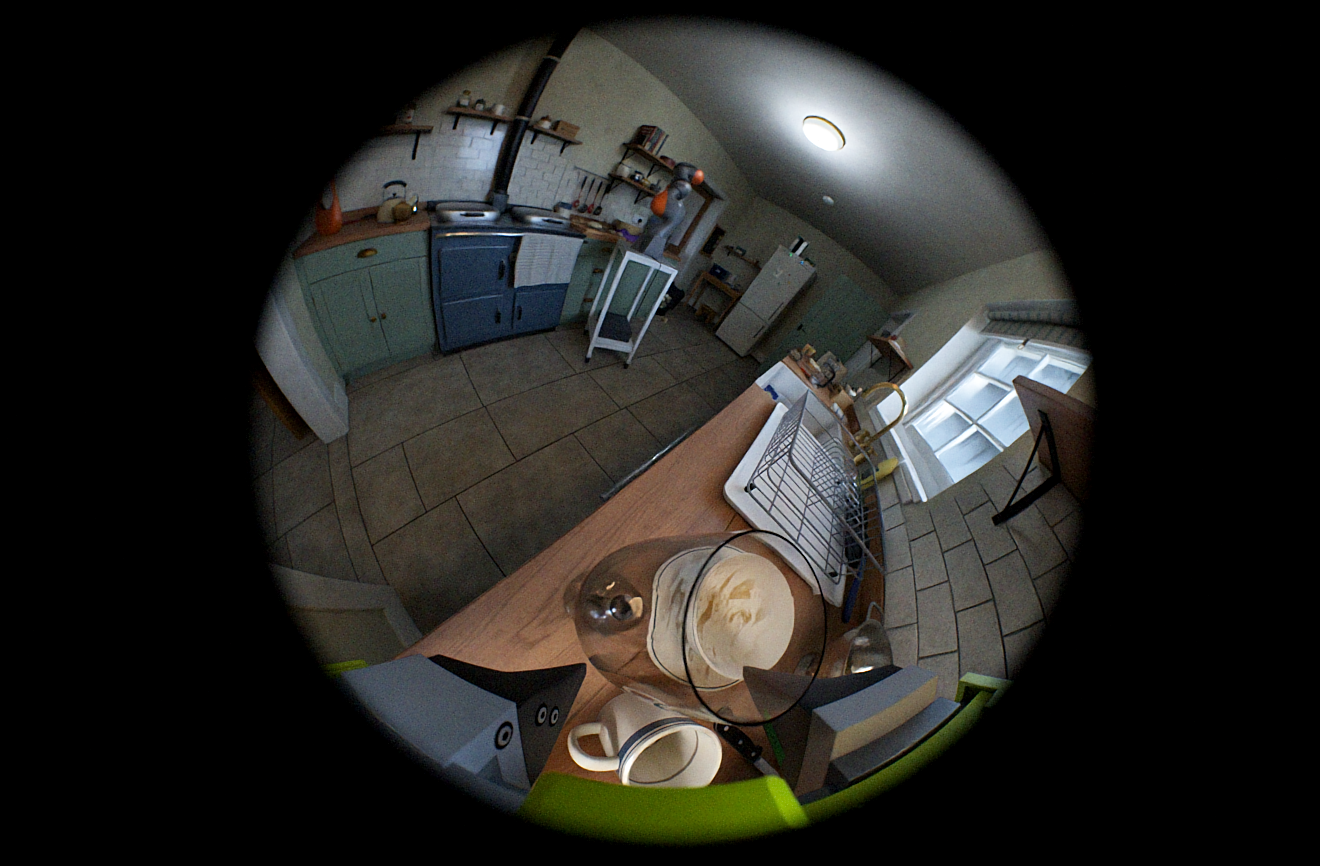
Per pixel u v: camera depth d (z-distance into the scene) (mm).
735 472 388
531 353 1544
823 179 1108
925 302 1182
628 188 1507
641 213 1879
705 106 780
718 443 449
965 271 654
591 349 1669
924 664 127
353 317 453
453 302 892
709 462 405
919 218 674
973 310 517
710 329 3730
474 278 892
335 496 384
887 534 448
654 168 1427
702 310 3867
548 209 1237
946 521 298
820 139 594
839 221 1667
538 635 148
